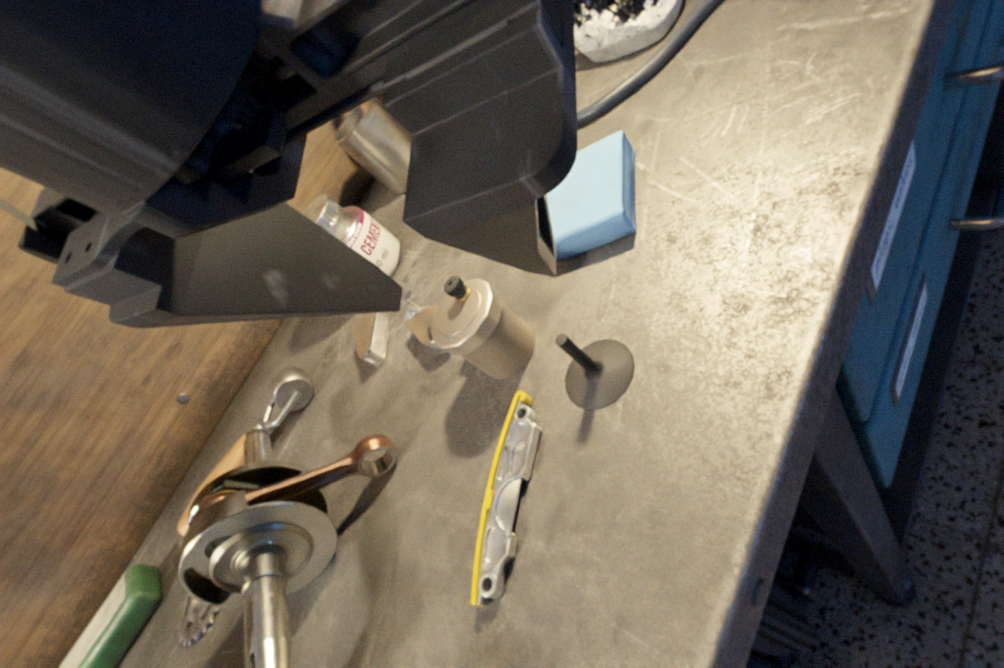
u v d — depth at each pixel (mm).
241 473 311
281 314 147
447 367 360
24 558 492
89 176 74
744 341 227
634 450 234
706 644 179
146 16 64
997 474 779
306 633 314
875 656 765
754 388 213
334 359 482
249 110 95
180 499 551
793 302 221
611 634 201
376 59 80
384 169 553
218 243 134
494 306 282
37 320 473
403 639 265
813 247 228
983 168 852
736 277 246
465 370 345
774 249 240
